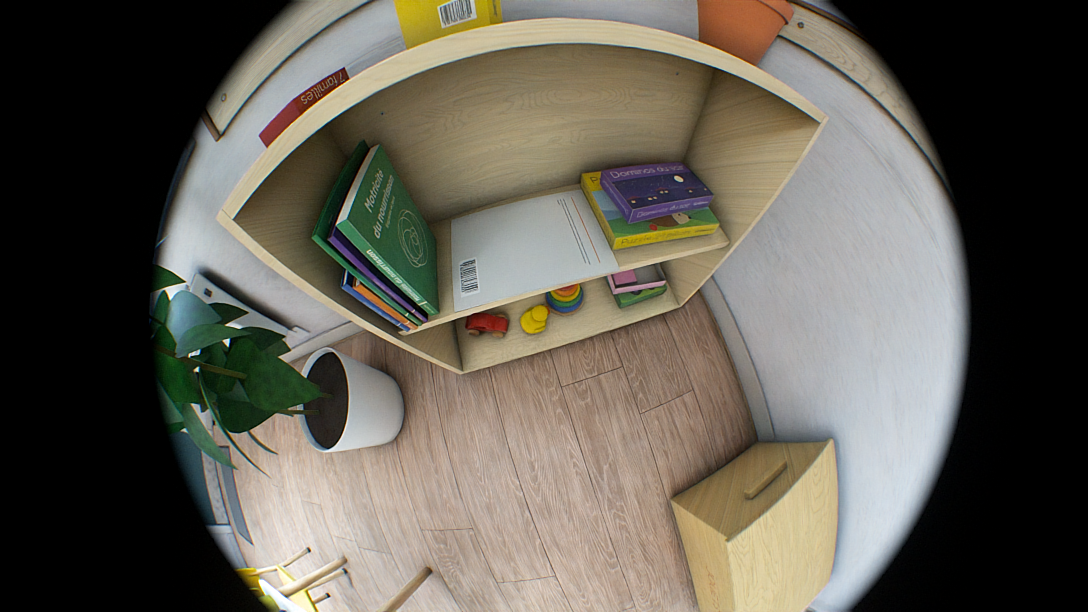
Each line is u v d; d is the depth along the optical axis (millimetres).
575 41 85
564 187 477
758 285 518
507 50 197
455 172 366
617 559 465
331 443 372
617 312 705
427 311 352
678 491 542
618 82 278
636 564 452
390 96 193
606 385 673
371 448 581
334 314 595
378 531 459
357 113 186
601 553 477
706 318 745
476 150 342
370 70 59
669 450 594
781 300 448
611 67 250
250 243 86
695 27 174
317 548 339
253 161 114
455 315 375
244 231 73
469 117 282
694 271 588
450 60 77
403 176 326
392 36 120
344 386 429
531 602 397
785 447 407
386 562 406
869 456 152
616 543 489
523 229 427
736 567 199
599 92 294
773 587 142
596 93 295
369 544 426
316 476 500
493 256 405
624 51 222
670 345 713
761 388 560
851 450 213
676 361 694
